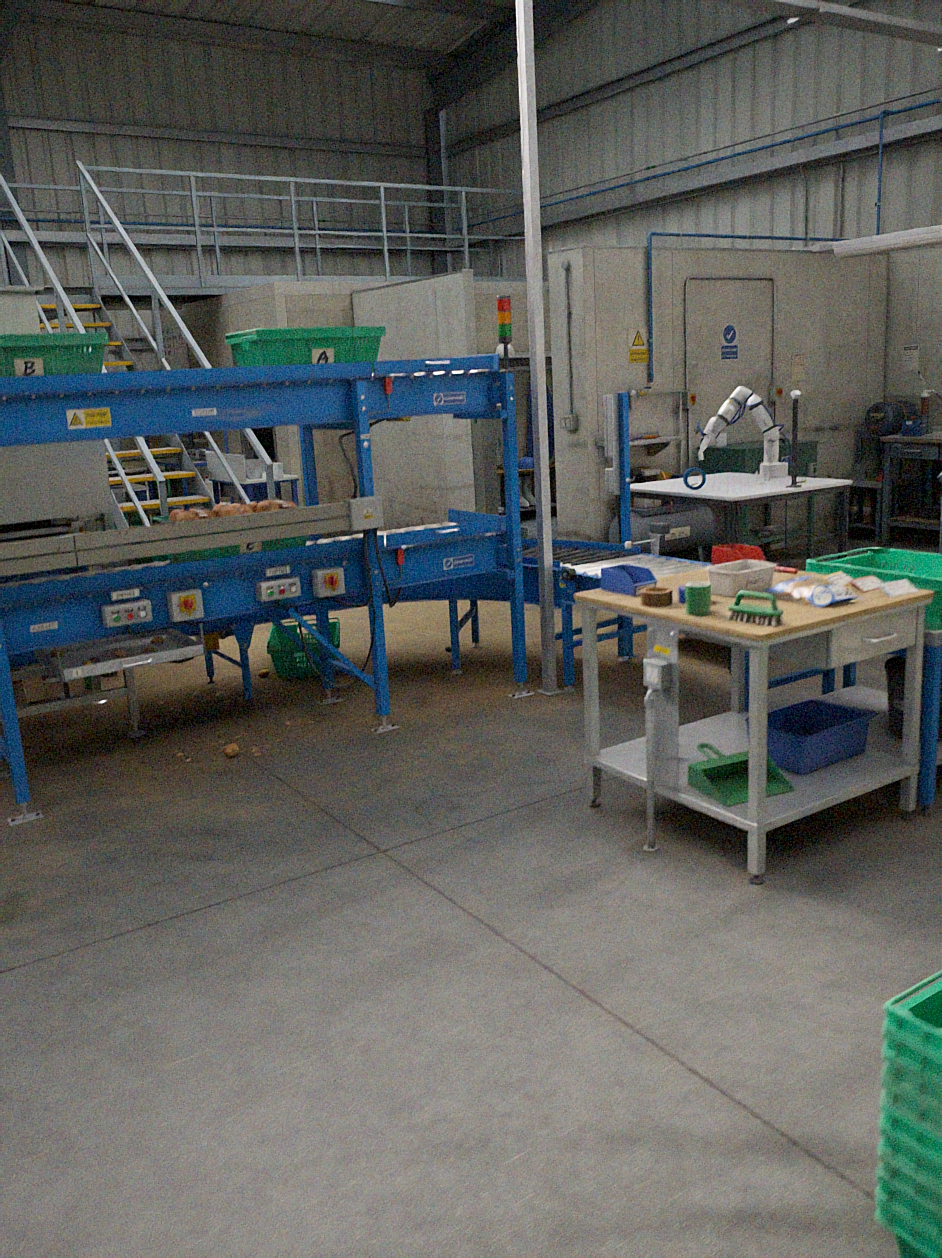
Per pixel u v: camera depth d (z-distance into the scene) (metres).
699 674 5.504
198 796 4.215
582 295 7.506
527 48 4.619
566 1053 2.503
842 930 2.974
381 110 14.038
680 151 11.086
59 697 5.688
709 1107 2.295
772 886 3.245
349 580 4.738
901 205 9.090
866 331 9.209
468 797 4.058
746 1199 2.038
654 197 11.246
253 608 4.510
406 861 3.547
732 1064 2.432
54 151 11.983
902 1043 1.666
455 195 14.562
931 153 8.788
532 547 6.029
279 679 5.834
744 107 10.282
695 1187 2.074
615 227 12.054
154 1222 2.060
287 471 10.365
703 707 4.972
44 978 2.950
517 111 13.150
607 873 3.386
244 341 4.489
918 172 8.911
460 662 5.758
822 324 8.889
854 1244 1.921
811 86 9.625
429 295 9.168
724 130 10.531
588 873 3.393
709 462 8.189
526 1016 2.656
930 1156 1.659
